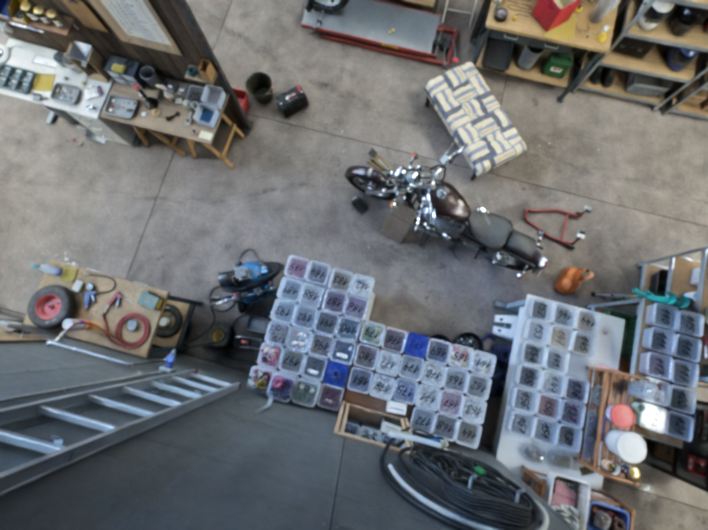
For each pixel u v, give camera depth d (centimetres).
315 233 453.7
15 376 213.0
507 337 416.4
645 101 468.6
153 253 450.4
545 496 303.8
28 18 351.5
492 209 457.8
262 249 450.6
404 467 210.1
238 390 326.3
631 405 316.7
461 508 171.4
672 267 392.0
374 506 170.9
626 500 400.2
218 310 436.4
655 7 372.3
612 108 480.7
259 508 142.1
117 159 472.1
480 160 422.1
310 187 464.0
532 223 451.6
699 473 362.0
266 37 501.9
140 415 195.7
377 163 469.1
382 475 213.9
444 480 187.7
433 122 478.6
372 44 493.4
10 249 452.2
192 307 421.0
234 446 196.5
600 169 466.2
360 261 447.3
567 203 458.7
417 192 356.1
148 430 186.6
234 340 411.8
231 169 468.8
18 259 450.0
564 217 455.6
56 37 393.9
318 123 479.2
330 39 498.3
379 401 348.6
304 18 485.4
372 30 481.7
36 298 343.6
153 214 459.1
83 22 352.1
